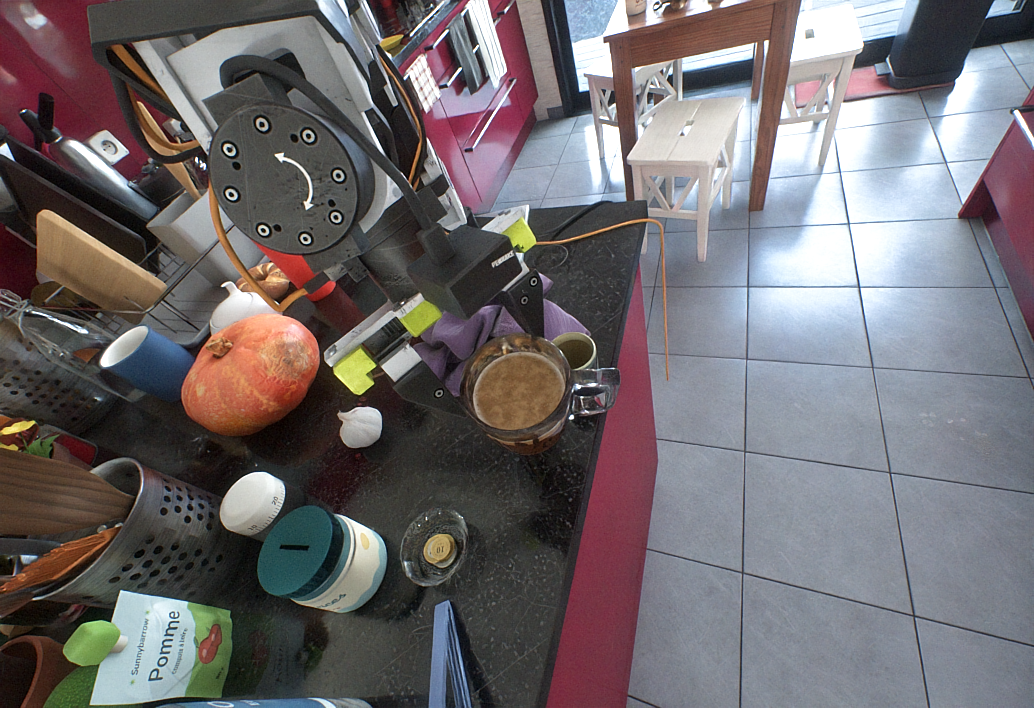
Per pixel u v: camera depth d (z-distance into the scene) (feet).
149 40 0.578
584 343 1.423
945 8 5.593
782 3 4.104
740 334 4.830
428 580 1.284
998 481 3.361
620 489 2.237
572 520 1.259
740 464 4.014
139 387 2.099
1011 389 3.704
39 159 2.435
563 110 9.191
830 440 3.901
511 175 8.507
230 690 1.270
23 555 1.250
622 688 2.941
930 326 4.235
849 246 5.082
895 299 4.514
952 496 3.393
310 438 1.782
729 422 4.280
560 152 8.454
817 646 3.119
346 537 1.207
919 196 5.200
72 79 3.948
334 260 0.617
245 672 1.288
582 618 1.631
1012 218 3.965
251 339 1.758
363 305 2.232
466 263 0.653
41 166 2.489
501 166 8.181
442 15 5.785
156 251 2.931
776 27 4.259
